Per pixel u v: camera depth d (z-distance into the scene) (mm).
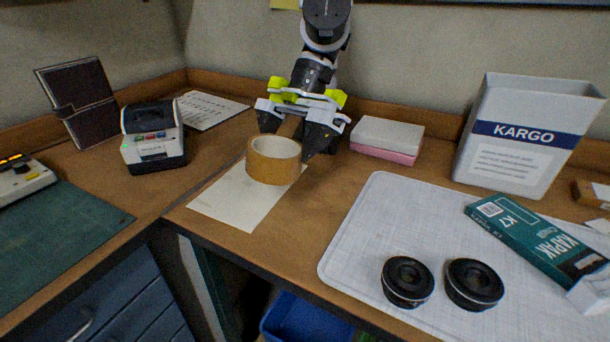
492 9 601
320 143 418
